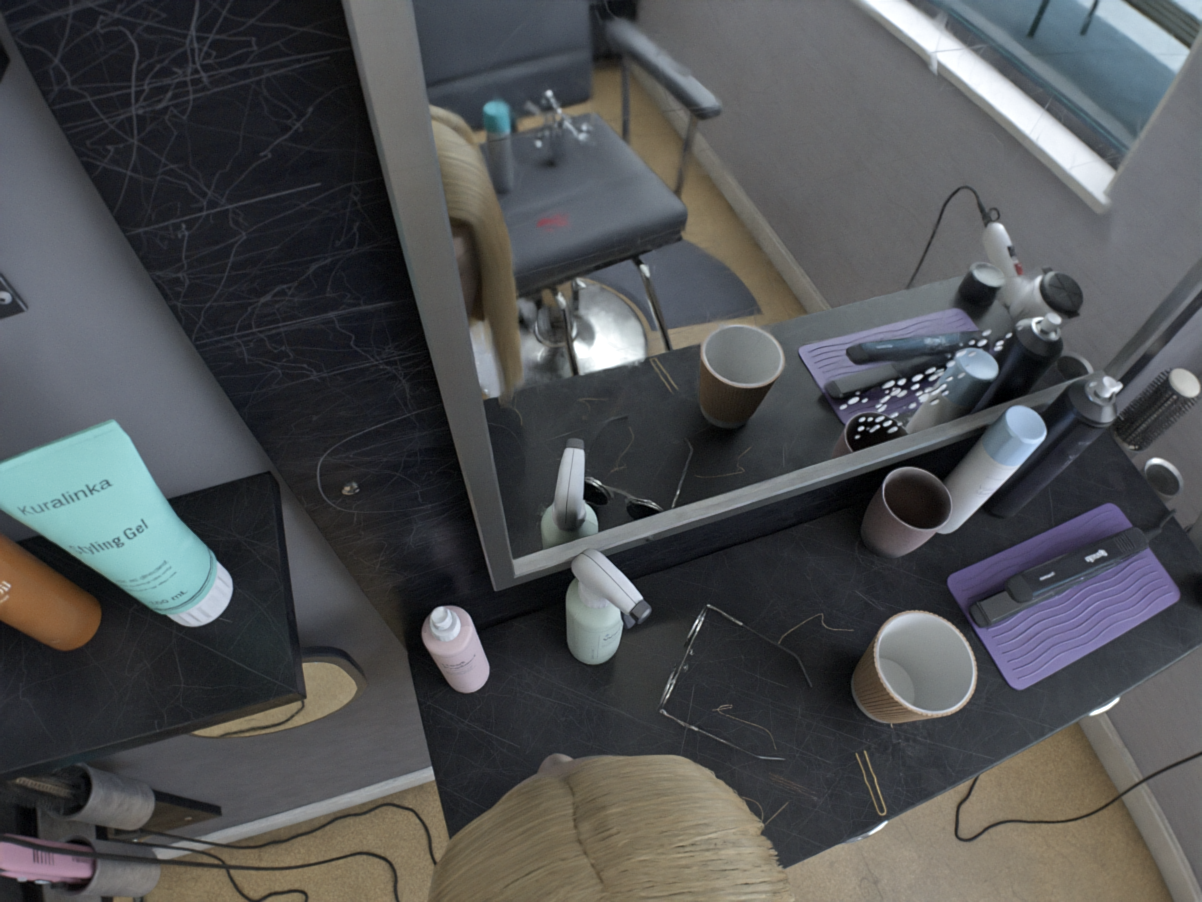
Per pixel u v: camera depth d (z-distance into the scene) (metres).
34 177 0.247
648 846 0.286
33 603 0.330
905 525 0.733
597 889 0.274
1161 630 0.768
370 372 0.379
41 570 0.337
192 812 1.032
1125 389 0.955
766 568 0.810
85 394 0.342
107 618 0.385
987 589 0.796
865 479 0.799
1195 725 1.200
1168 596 0.790
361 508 0.486
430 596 0.648
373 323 0.351
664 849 0.288
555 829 0.295
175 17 0.209
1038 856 1.346
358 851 1.346
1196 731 1.199
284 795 1.193
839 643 0.761
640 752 0.694
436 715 0.710
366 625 0.697
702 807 0.311
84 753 0.344
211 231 0.278
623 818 0.296
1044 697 0.726
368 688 0.857
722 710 0.719
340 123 0.261
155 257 0.277
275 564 0.409
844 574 0.807
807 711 0.719
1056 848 1.353
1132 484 0.883
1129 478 0.889
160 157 0.245
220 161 0.256
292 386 0.367
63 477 0.276
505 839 0.298
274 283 0.310
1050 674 0.740
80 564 0.403
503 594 0.705
